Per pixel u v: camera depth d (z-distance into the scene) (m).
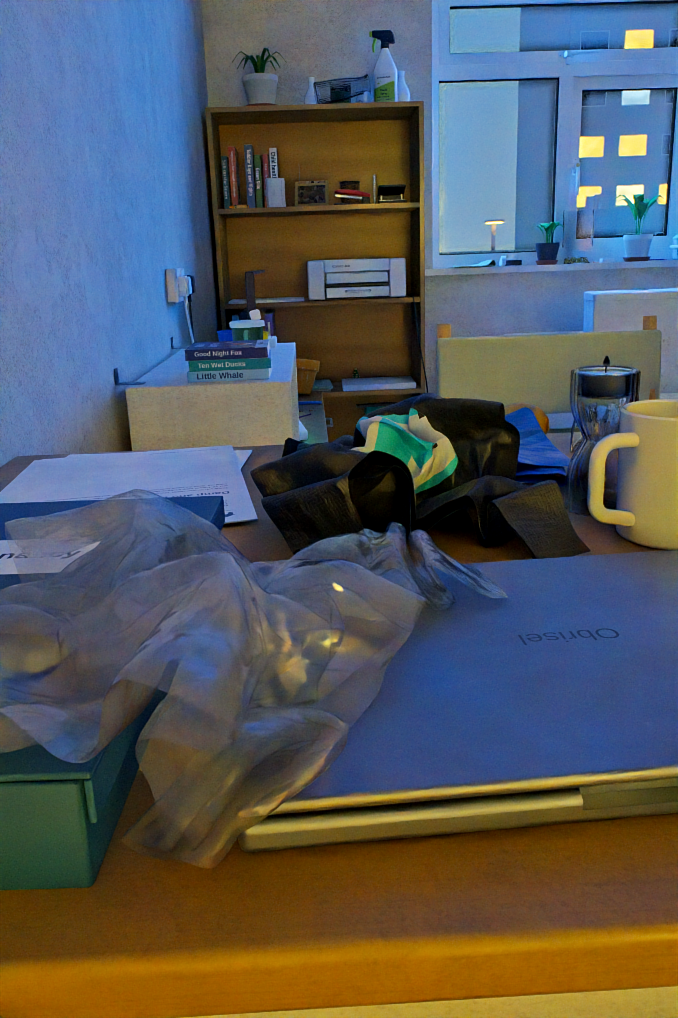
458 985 0.259
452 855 0.292
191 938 0.260
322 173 3.352
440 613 0.435
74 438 1.240
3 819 0.275
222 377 1.514
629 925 0.260
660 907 0.266
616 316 2.879
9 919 0.271
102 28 1.539
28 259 1.070
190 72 2.783
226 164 3.166
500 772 0.299
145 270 1.847
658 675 0.363
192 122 2.776
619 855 0.289
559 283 3.545
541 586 0.465
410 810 0.295
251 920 0.267
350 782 0.297
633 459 0.578
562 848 0.294
